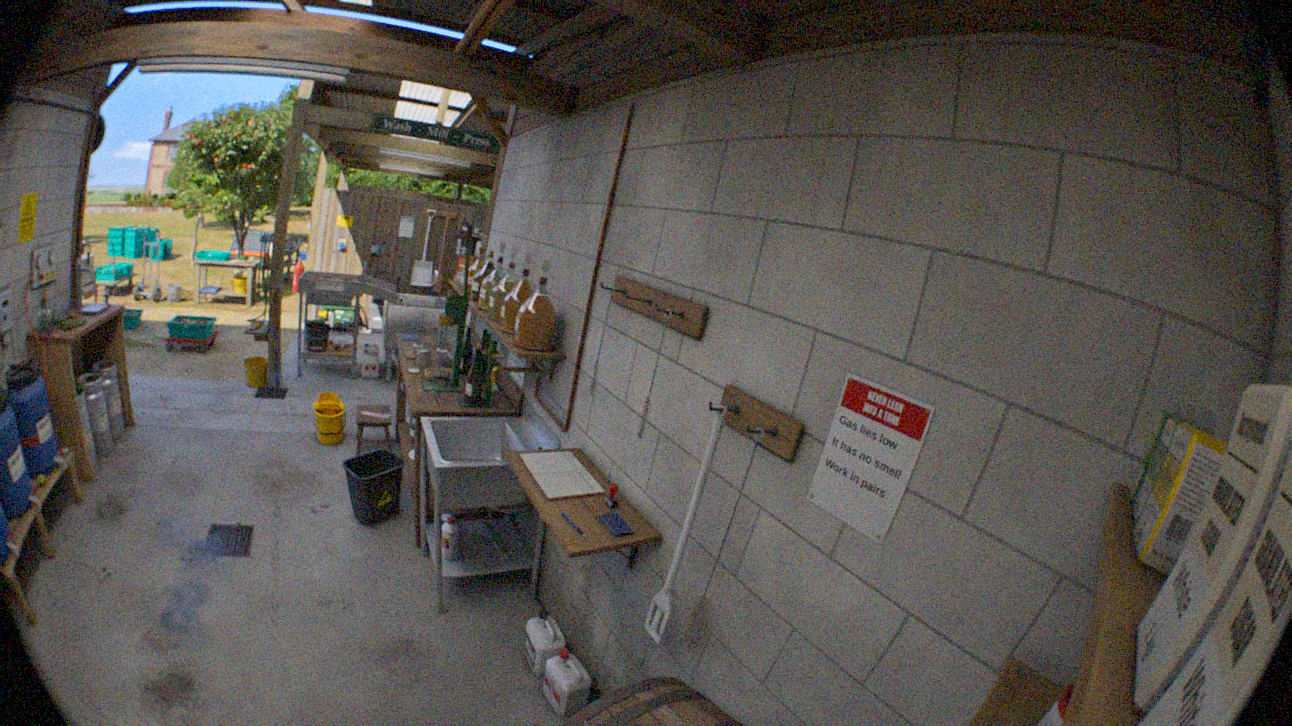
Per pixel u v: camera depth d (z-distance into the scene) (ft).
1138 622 0.491
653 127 5.135
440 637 5.937
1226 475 0.336
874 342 2.854
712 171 4.254
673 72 4.919
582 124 6.817
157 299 15.112
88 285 9.448
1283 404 0.181
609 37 6.414
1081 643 1.454
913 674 2.281
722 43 3.549
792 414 3.395
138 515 4.921
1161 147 1.233
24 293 2.878
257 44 4.151
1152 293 1.390
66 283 4.625
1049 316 1.899
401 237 20.331
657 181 5.009
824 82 3.151
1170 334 1.305
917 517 2.488
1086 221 1.688
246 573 5.375
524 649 6.146
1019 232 2.033
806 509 3.211
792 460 3.361
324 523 7.418
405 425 11.182
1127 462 1.469
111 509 4.532
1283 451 0.167
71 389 4.164
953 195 2.370
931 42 2.357
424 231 20.874
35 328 3.428
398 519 8.391
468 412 7.574
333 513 7.800
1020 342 2.043
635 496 5.061
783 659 3.187
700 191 4.392
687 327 4.358
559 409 6.809
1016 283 2.062
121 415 6.453
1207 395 1.104
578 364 6.269
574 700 5.104
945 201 2.419
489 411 7.802
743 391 3.829
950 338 2.409
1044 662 1.604
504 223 9.872
